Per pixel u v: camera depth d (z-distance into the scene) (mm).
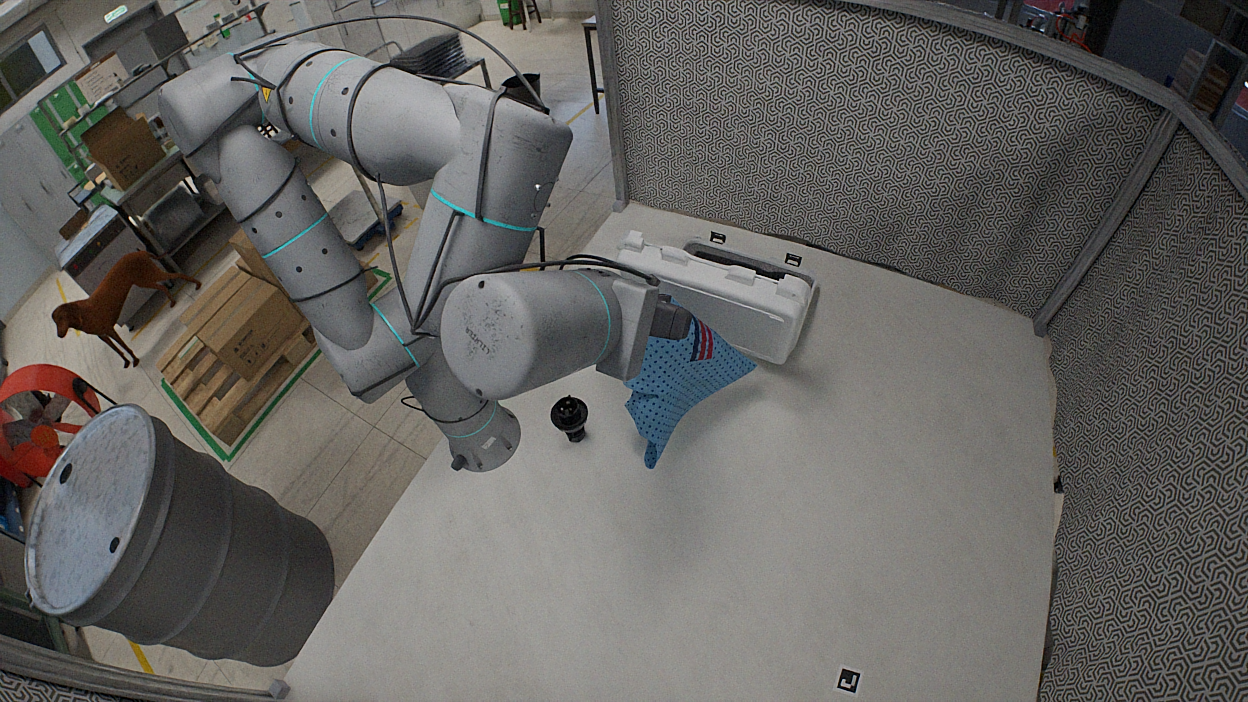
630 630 729
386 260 2583
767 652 683
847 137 960
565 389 1029
